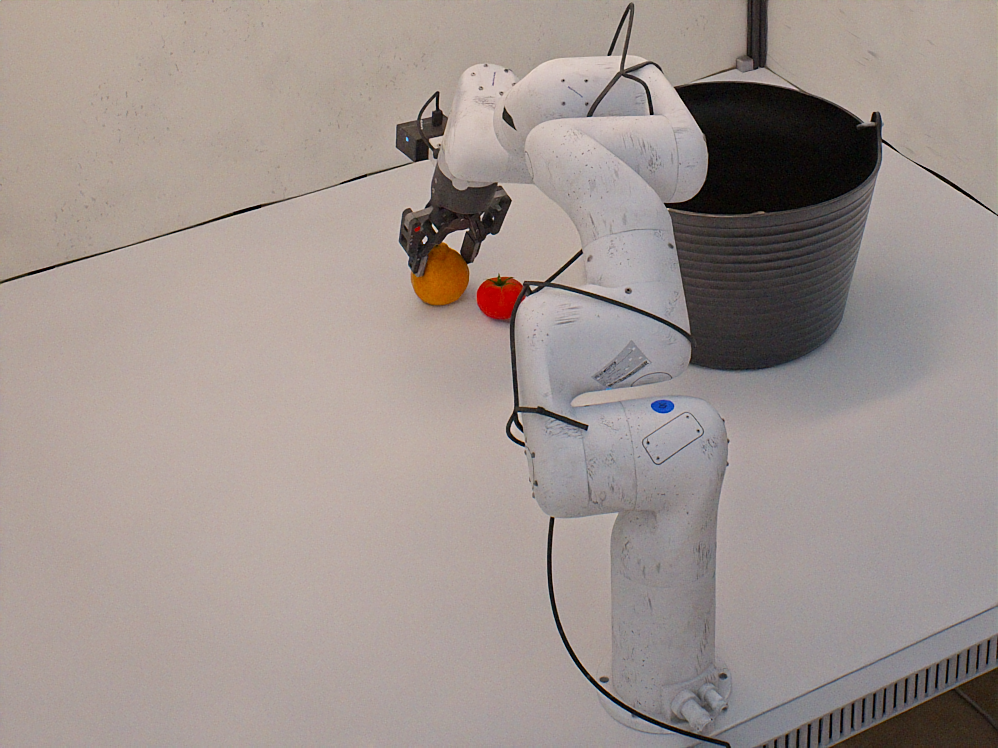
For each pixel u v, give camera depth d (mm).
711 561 1970
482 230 2624
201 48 2763
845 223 2460
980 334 2587
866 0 2978
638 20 3108
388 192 2916
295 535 2270
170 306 2671
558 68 2174
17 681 2079
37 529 2285
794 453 2383
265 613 2161
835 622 2136
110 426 2448
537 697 2049
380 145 2956
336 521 2289
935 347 2564
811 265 2460
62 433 2438
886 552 2230
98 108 2711
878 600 2164
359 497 2325
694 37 3171
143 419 2459
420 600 2175
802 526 2270
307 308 2662
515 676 2075
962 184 2896
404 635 2129
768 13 3201
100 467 2380
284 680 2075
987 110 2810
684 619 1970
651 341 1943
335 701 2048
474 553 2239
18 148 2679
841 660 2087
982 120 2825
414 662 2094
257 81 2820
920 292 2672
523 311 1956
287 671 2086
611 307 1948
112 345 2595
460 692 2056
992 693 3206
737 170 2715
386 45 2902
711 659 2020
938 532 2257
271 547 2253
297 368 2546
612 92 2173
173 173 2803
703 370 2529
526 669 2083
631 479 1895
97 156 2735
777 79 3199
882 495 2314
